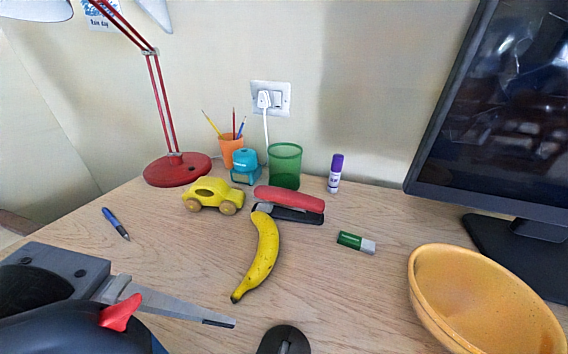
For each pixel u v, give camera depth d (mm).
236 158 438
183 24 470
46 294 119
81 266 148
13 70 693
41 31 608
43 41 627
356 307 245
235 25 438
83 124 788
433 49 361
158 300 173
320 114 485
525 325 185
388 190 471
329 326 227
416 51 370
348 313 239
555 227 312
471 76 214
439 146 259
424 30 352
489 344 195
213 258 300
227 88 522
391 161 493
